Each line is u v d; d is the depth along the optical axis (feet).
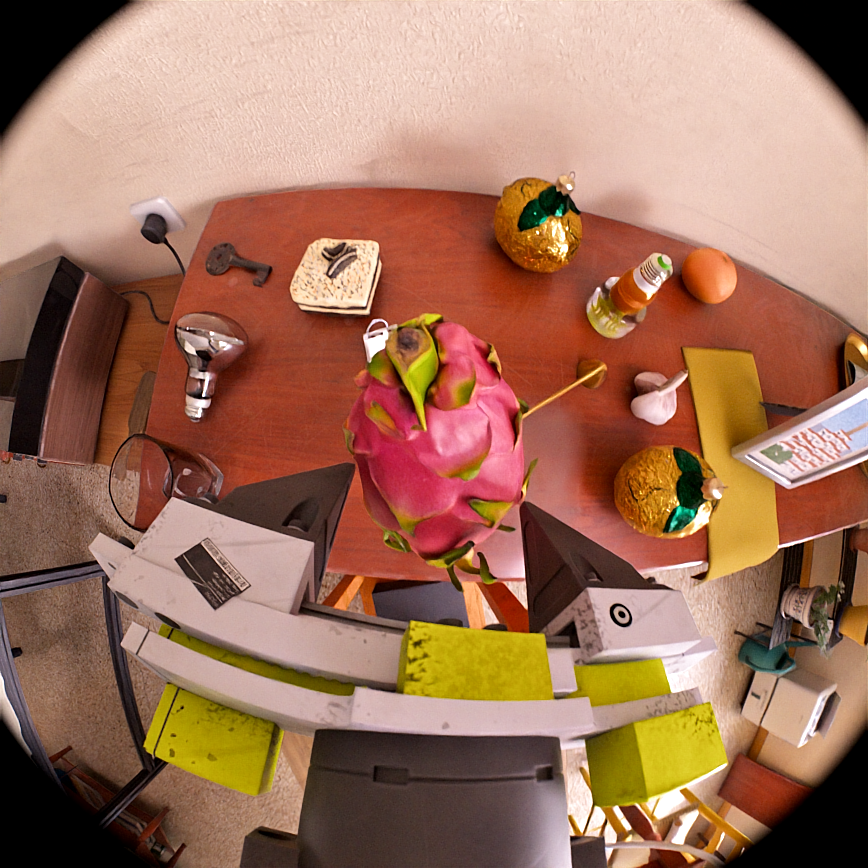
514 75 0.718
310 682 0.186
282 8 0.437
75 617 3.039
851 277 0.992
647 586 0.308
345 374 1.073
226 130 0.867
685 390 1.131
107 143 0.699
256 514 0.274
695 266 1.071
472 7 0.489
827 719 1.633
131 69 0.440
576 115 0.833
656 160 0.929
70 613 3.037
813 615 2.385
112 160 0.797
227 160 1.022
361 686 0.194
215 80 0.633
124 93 0.520
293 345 1.081
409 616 2.730
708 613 3.595
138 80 0.499
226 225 1.160
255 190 1.232
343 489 0.385
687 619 0.264
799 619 2.486
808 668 2.763
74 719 2.549
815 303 1.383
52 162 0.619
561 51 0.596
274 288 1.115
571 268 1.187
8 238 0.873
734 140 0.687
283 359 1.072
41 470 3.387
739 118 0.588
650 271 0.819
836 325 1.323
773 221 0.968
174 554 0.201
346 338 1.093
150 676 3.042
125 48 0.347
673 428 1.102
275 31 0.513
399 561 0.987
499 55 0.650
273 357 1.071
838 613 2.139
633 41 0.488
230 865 2.191
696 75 0.514
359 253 0.998
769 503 1.068
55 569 1.908
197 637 0.175
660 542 1.030
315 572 0.289
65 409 1.222
